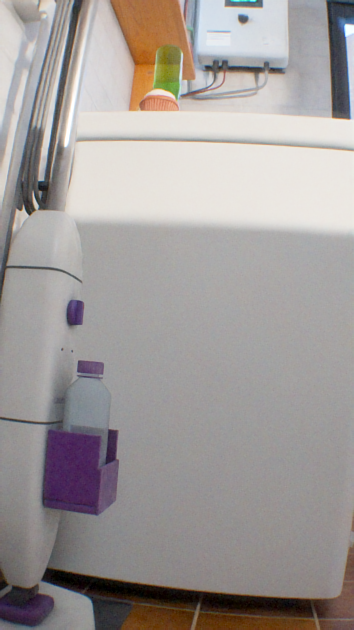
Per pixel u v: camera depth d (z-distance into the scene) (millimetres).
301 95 1921
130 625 747
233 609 836
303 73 1930
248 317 856
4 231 948
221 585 813
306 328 841
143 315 879
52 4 858
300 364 836
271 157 879
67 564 851
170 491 842
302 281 850
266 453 828
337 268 844
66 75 792
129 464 856
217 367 854
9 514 639
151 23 1498
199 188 890
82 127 933
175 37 1567
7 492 642
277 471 823
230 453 836
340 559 795
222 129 896
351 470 810
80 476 641
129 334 879
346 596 893
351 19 2116
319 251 851
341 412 819
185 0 2020
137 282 887
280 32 1820
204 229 881
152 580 829
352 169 858
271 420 833
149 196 900
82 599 757
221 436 841
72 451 646
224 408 845
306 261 853
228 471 833
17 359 658
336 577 791
